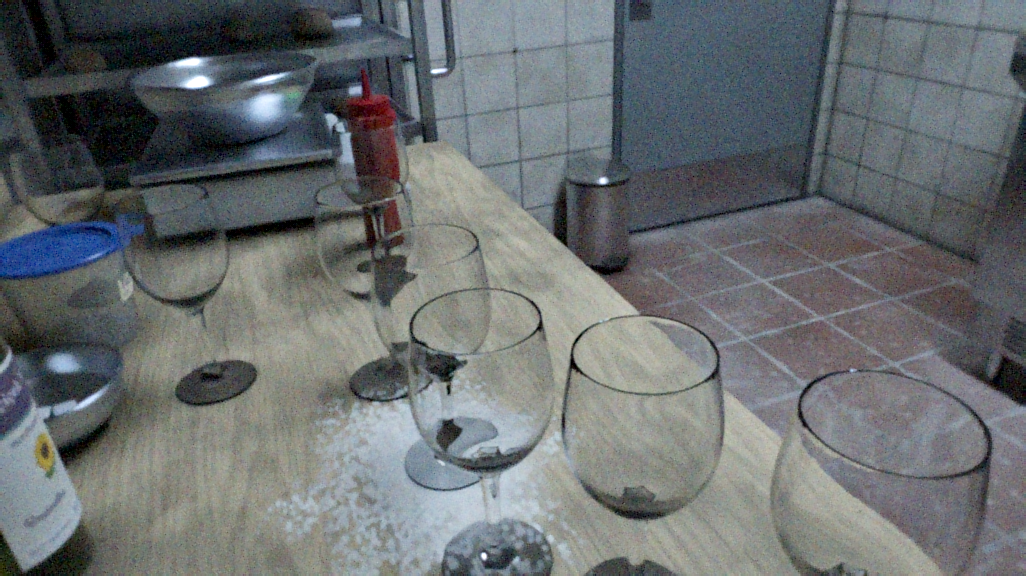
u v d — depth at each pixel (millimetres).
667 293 2550
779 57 2914
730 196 3131
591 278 756
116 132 1465
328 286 772
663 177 2962
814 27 2912
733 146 3023
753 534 439
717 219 3124
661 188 2983
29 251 654
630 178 2637
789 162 3168
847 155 3108
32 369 585
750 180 3133
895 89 2806
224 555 446
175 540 459
